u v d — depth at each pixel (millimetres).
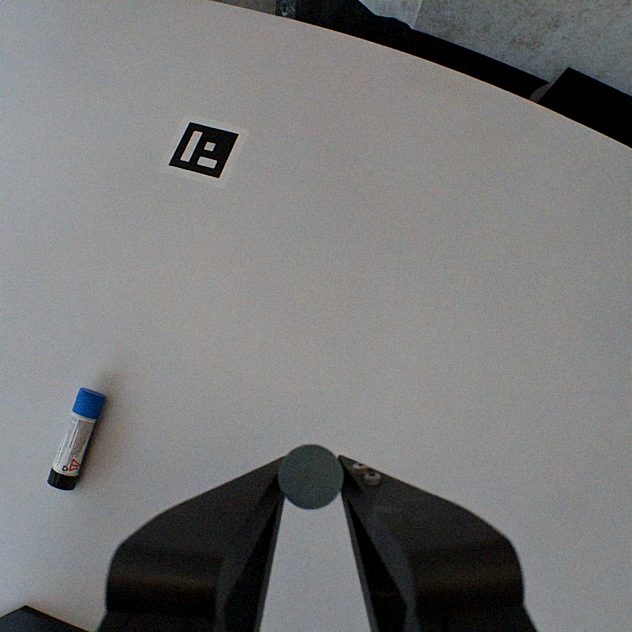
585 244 442
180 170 419
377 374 396
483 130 459
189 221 410
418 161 443
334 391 390
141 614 59
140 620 58
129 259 398
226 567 66
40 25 446
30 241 393
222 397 381
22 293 382
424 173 440
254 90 445
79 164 413
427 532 72
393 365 398
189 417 375
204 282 399
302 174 428
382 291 411
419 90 463
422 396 395
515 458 390
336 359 395
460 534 70
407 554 65
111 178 412
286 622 346
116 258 397
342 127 443
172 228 407
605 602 368
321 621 348
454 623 58
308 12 635
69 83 432
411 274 417
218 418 377
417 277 417
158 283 396
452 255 424
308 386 389
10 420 359
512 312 418
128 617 58
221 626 62
